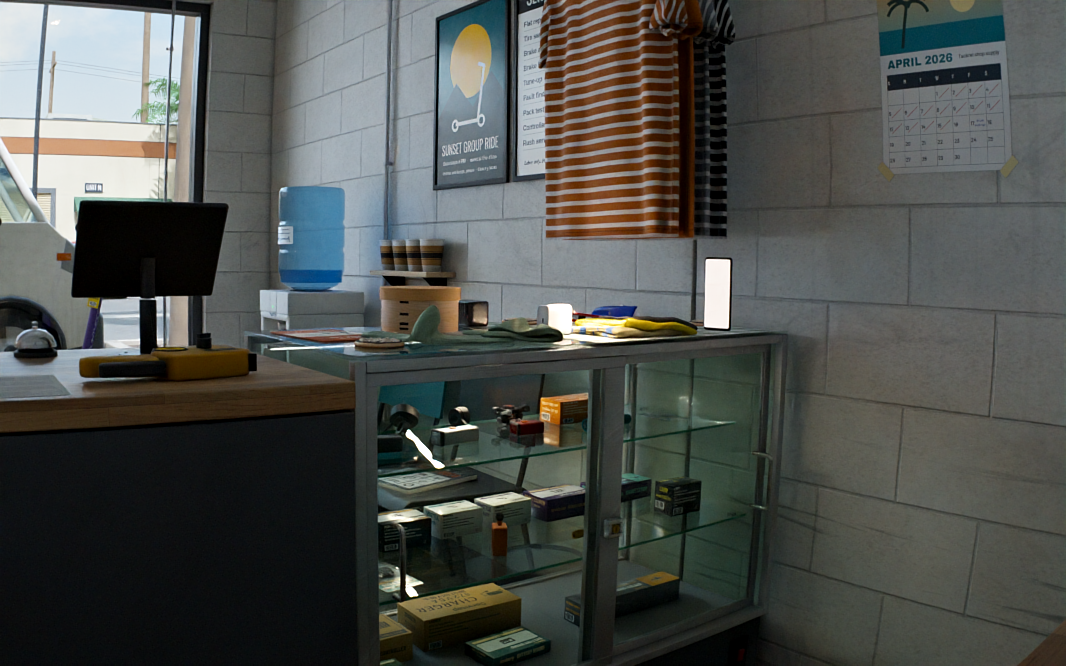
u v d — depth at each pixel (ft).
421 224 10.719
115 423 3.531
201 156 14.398
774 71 6.370
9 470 3.281
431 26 10.467
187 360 4.026
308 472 4.052
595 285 8.143
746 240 6.669
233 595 3.858
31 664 3.320
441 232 10.343
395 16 11.209
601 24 6.571
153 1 13.721
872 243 5.726
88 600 3.475
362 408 4.372
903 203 5.506
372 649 4.482
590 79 6.727
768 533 6.326
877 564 5.657
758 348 6.230
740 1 6.600
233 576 3.857
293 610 4.030
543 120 8.691
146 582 3.625
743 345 5.982
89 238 4.683
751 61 6.549
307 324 11.133
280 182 14.530
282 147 14.455
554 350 5.037
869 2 5.618
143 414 3.599
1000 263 4.913
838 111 5.912
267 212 14.918
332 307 11.316
